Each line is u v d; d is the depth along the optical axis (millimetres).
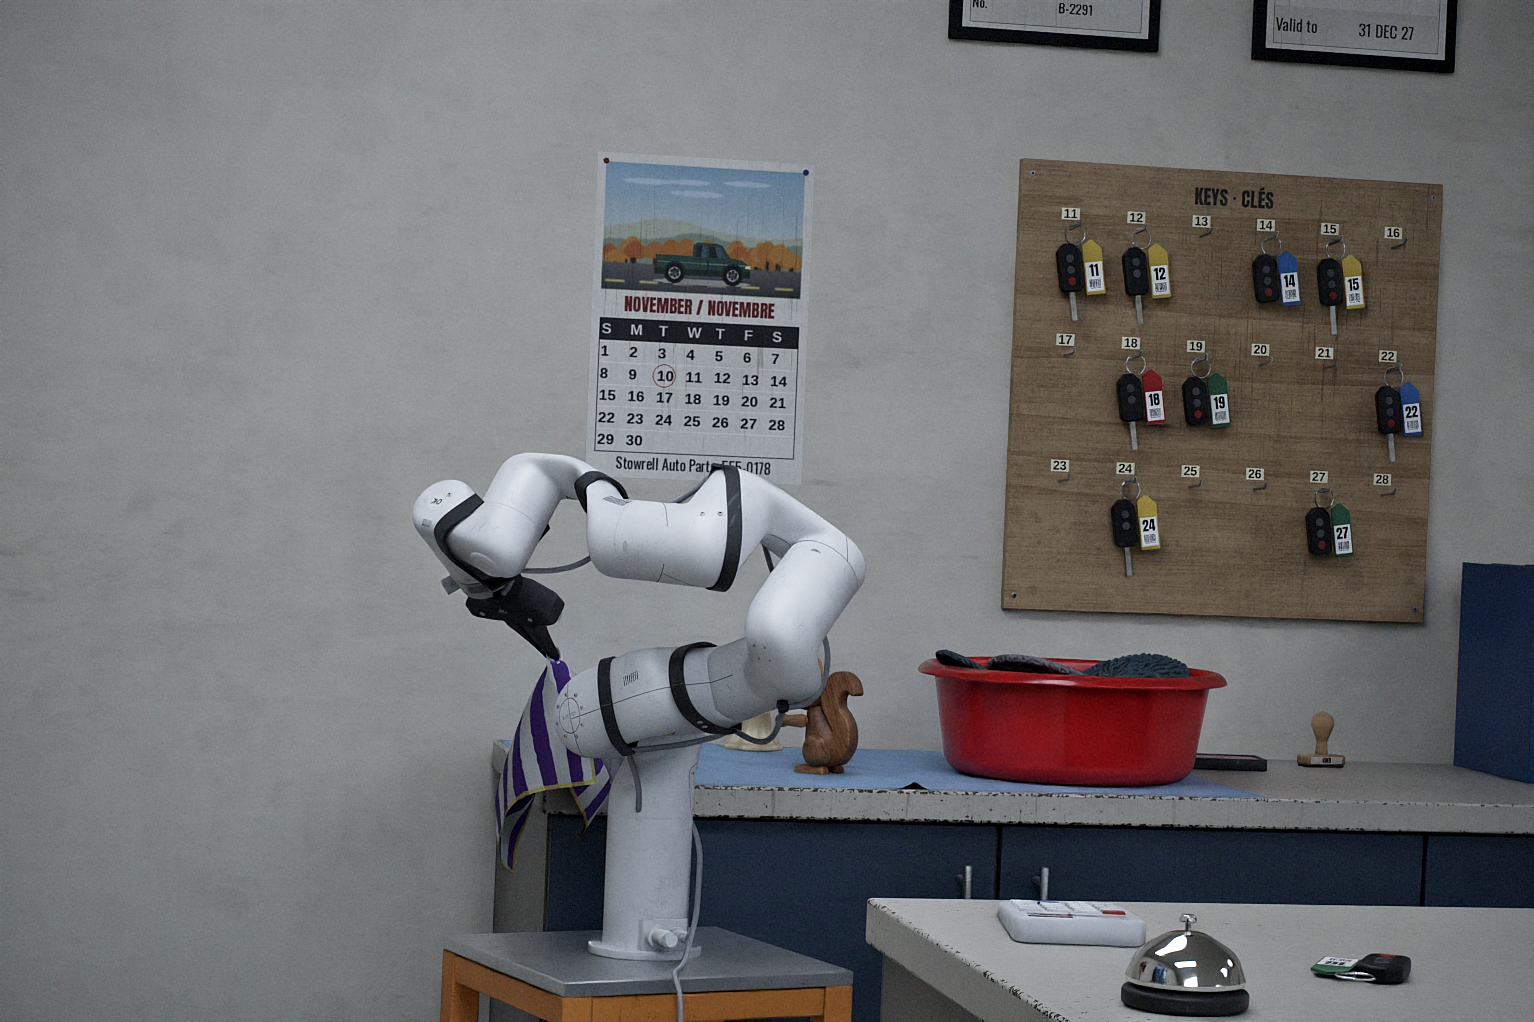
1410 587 4552
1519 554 4600
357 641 4281
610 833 3549
